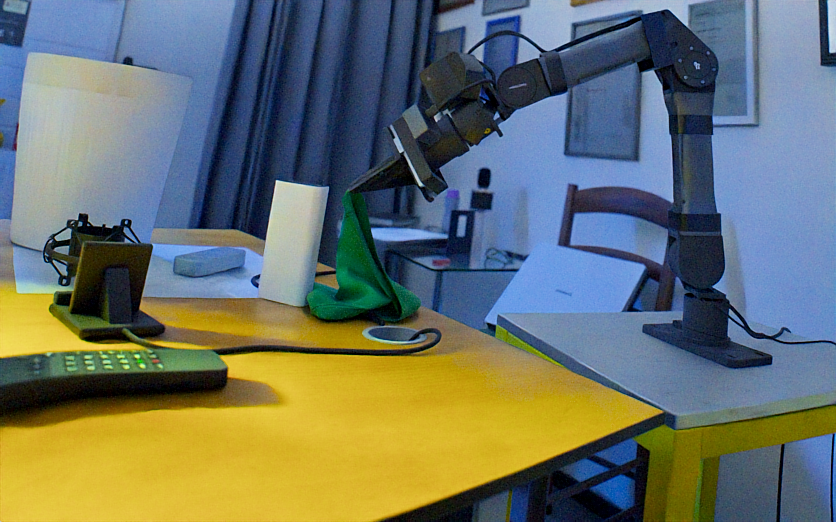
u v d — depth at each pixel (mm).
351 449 450
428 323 831
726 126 1694
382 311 857
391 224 2297
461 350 730
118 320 613
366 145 2961
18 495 359
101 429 421
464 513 580
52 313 627
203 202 2720
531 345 893
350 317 802
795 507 1310
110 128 942
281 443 442
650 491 633
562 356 821
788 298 1451
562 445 497
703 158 928
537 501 1231
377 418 514
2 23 2709
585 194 1905
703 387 720
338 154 3025
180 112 1053
